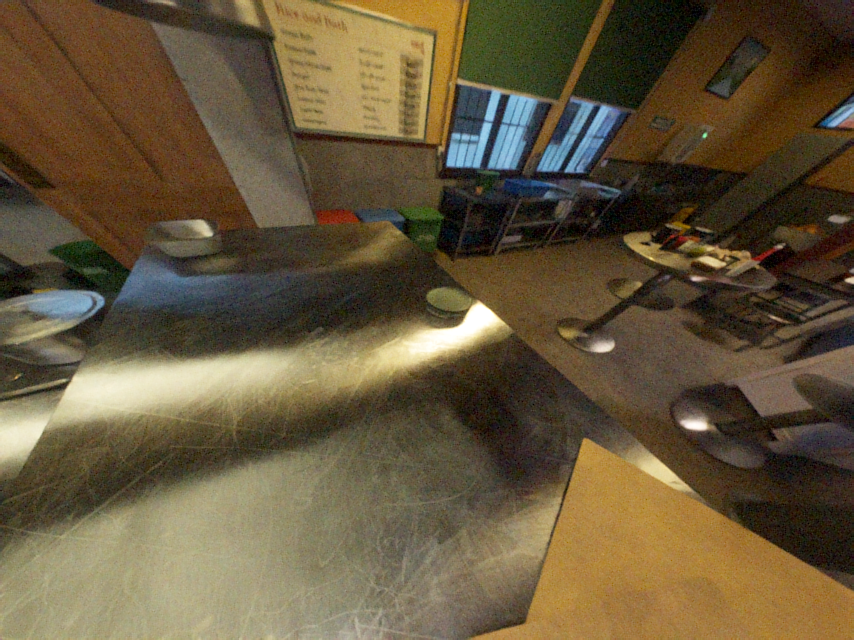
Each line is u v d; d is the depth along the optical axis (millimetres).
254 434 250
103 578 169
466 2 1508
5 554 172
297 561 185
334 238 622
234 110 445
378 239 647
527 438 278
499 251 3141
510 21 1650
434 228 2416
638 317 2312
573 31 1843
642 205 3605
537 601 182
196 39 370
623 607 184
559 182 3129
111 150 1103
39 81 902
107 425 241
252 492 214
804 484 1270
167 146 1147
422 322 411
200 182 1299
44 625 153
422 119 1915
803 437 1313
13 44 829
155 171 1208
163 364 299
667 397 1612
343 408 281
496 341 395
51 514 190
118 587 167
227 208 1431
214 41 377
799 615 192
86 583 167
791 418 1150
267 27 240
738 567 210
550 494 238
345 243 607
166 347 318
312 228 654
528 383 338
